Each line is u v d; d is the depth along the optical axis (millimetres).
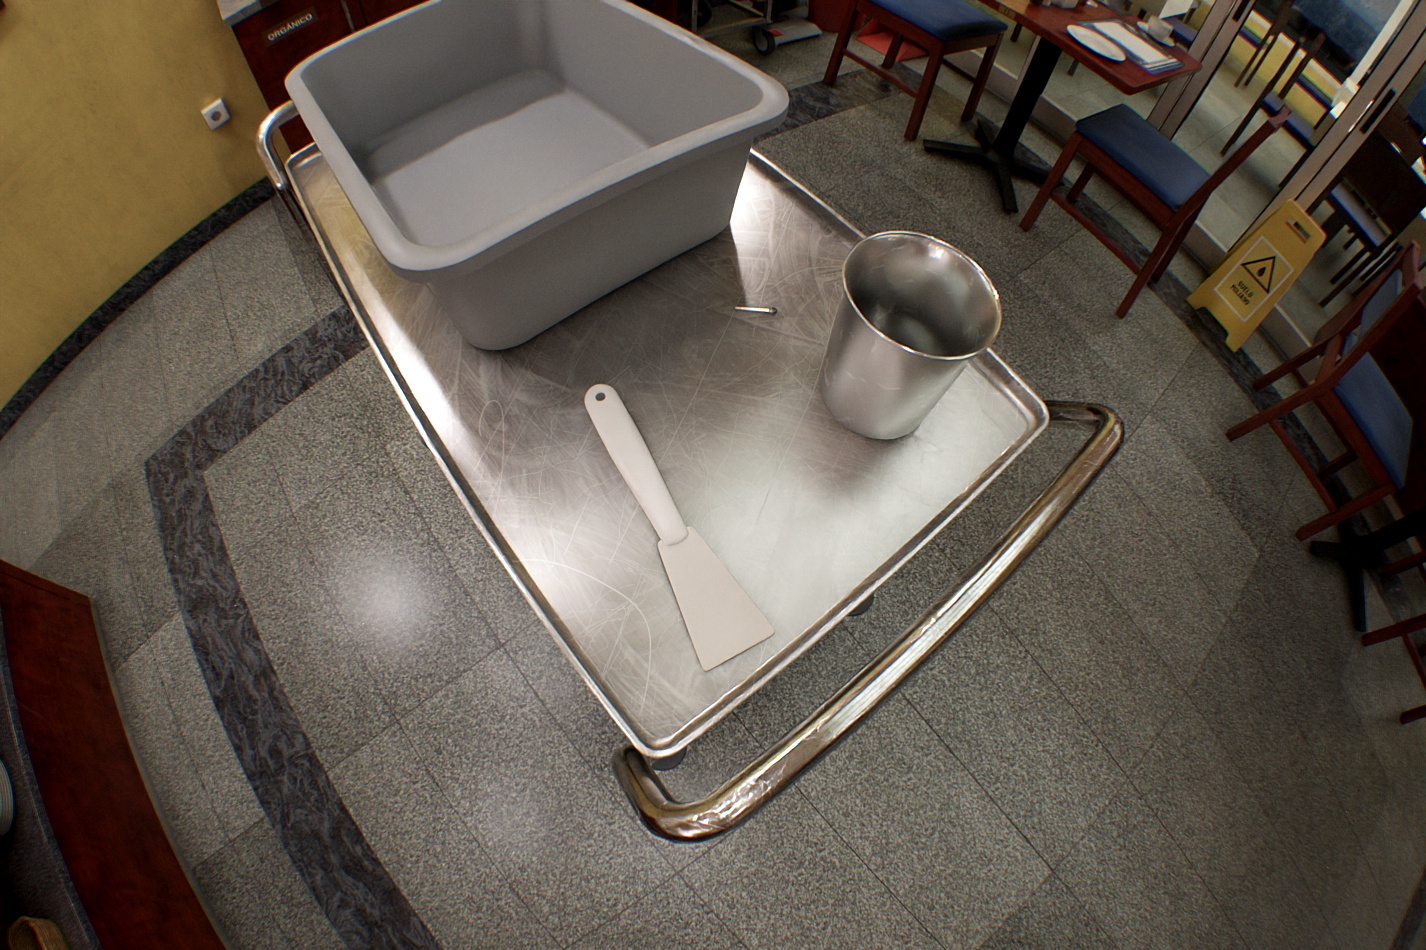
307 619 1230
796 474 465
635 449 450
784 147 1898
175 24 982
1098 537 1412
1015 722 1231
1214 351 1714
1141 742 1211
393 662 1213
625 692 398
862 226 1762
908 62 2245
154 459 1351
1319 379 1202
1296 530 1463
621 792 1148
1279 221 1359
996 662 1283
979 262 1744
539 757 1164
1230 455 1548
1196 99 1483
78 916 518
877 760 1195
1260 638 1319
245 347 1506
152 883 795
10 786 565
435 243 536
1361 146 1018
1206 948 980
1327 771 1153
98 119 998
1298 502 1505
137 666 1127
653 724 391
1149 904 1048
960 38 1575
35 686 773
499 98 638
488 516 439
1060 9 1225
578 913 1043
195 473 1344
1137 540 1415
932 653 348
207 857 974
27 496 1261
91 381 1444
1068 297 1724
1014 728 1226
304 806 1066
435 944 983
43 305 1234
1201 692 1259
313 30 1033
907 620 1313
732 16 2322
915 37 1636
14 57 589
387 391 1464
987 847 1122
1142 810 1145
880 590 1336
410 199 561
